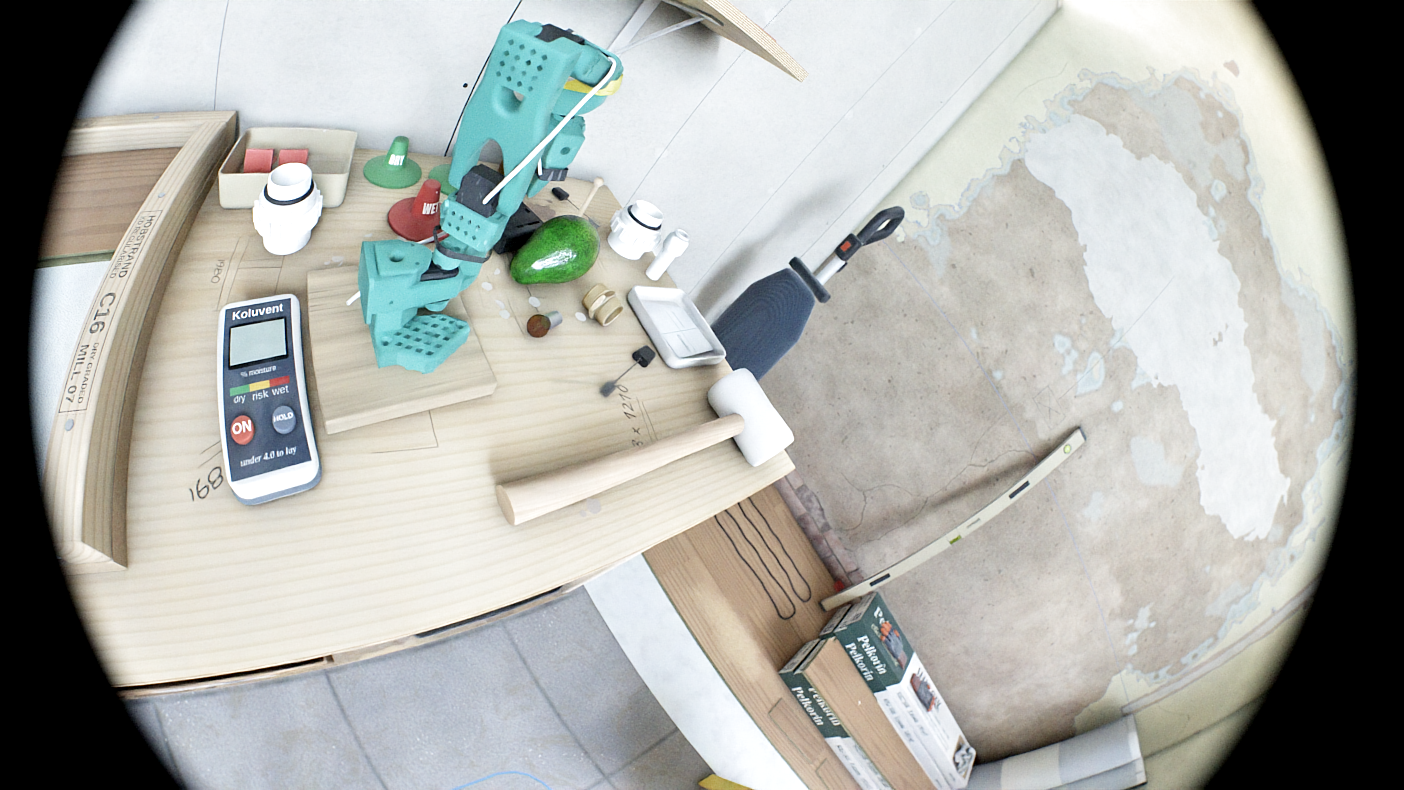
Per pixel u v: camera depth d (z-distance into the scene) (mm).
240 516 123
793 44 625
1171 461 638
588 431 367
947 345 1264
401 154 376
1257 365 357
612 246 590
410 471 238
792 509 1718
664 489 377
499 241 423
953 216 1197
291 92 243
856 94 823
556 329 423
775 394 1741
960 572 1209
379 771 336
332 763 277
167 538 71
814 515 1650
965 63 840
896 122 989
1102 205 791
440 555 217
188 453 107
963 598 1187
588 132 619
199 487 106
